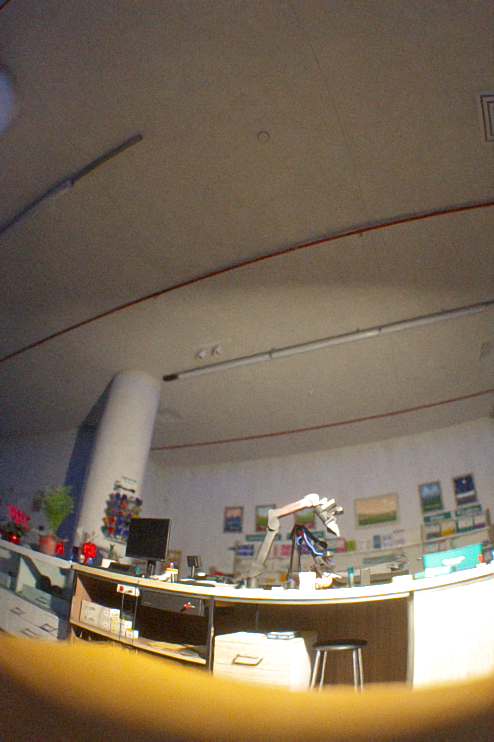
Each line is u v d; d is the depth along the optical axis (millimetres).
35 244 3631
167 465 9322
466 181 2754
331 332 4730
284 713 252
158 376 5789
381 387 5752
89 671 313
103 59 2006
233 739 181
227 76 2231
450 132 2382
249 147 2785
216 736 185
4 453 8775
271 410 6503
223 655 1301
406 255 3613
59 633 1672
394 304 4231
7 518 7042
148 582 1677
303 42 1939
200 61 2112
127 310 4557
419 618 1089
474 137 2353
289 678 1126
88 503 4261
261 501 7794
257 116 2533
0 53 1681
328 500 1726
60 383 6197
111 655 431
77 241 3636
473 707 162
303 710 259
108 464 4620
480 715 139
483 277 3698
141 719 200
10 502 7338
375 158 2754
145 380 5645
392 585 1230
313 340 4883
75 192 3116
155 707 240
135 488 4627
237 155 2854
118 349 5252
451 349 4852
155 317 4652
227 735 189
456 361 5079
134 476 4754
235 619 1928
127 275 4066
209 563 7275
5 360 5689
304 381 5698
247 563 6920
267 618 1864
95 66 2049
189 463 9046
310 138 2672
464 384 5593
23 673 220
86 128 2549
